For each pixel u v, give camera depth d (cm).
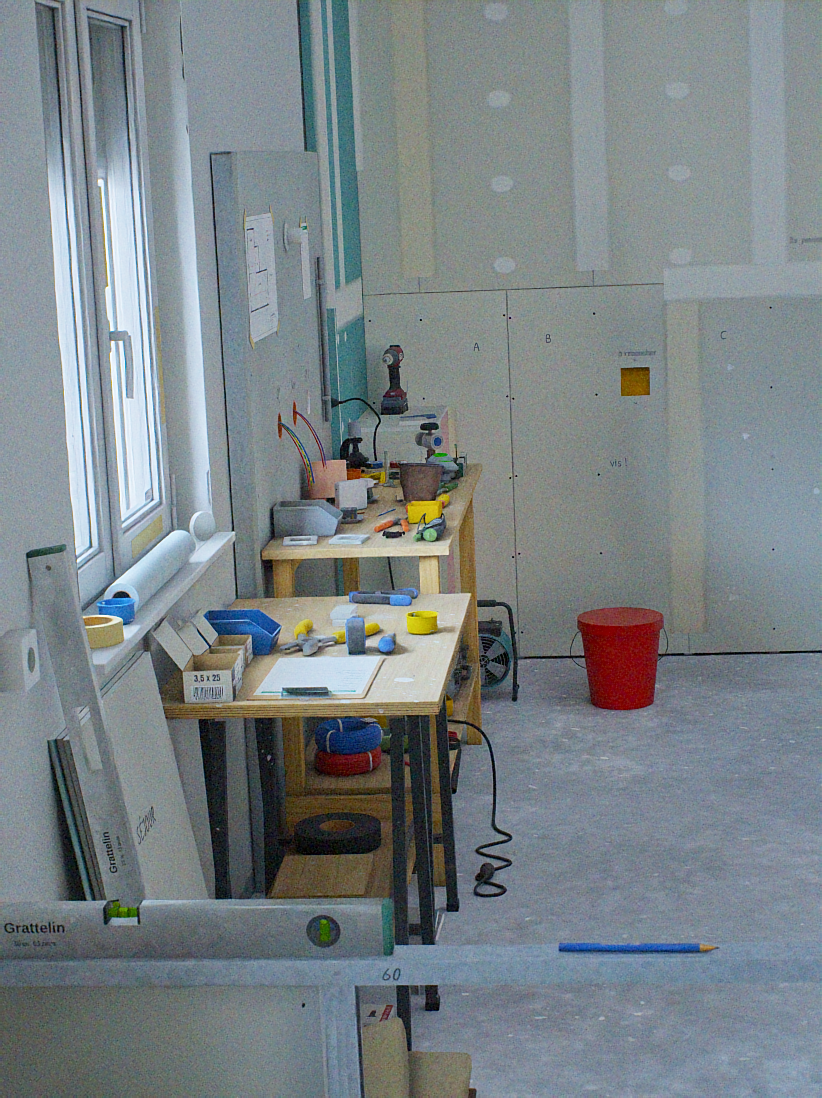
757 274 706.1
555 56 698.9
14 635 309.6
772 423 715.1
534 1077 402.9
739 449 717.9
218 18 496.9
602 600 732.3
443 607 472.0
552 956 226.1
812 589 724.6
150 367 455.9
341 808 508.1
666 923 480.4
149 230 453.7
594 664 666.5
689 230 705.6
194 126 464.6
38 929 231.2
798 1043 412.7
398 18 701.4
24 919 231.2
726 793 575.4
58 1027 237.2
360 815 484.3
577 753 620.5
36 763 326.2
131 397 411.9
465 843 543.3
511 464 726.5
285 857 465.2
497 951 228.2
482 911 493.5
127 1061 237.2
